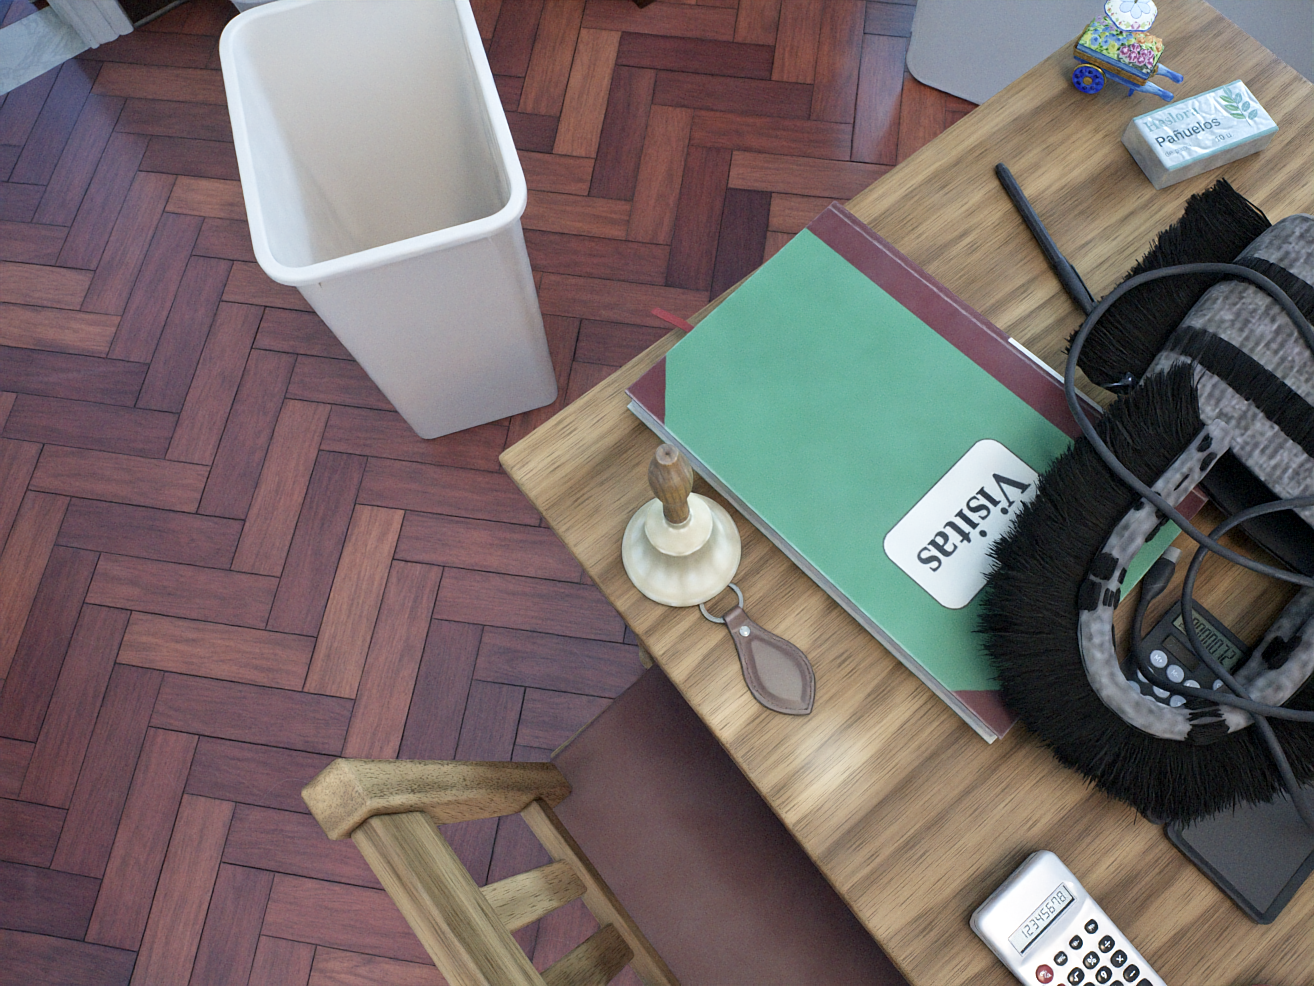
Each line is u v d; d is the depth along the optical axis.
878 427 0.678
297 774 1.345
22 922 1.280
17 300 1.627
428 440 1.522
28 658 1.408
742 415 0.683
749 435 0.677
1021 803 0.614
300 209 1.253
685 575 0.644
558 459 0.704
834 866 0.603
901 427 0.677
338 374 1.565
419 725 1.366
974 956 0.584
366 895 1.288
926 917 0.592
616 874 0.869
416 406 1.405
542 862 1.299
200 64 1.801
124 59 1.811
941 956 0.584
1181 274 0.663
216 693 1.386
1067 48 0.830
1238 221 0.677
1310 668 0.572
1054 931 0.569
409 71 1.320
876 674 0.644
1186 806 0.562
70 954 1.265
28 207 1.694
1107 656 0.574
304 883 1.294
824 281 0.721
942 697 0.636
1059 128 0.800
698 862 0.871
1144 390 0.615
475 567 1.446
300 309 1.609
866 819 0.612
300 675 1.394
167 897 1.290
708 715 0.637
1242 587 0.661
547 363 1.424
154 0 1.823
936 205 0.776
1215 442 0.603
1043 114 0.805
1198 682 0.632
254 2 1.528
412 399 1.383
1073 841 0.606
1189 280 0.664
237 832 1.319
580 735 0.913
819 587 0.666
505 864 1.299
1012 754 0.625
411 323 1.209
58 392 1.563
